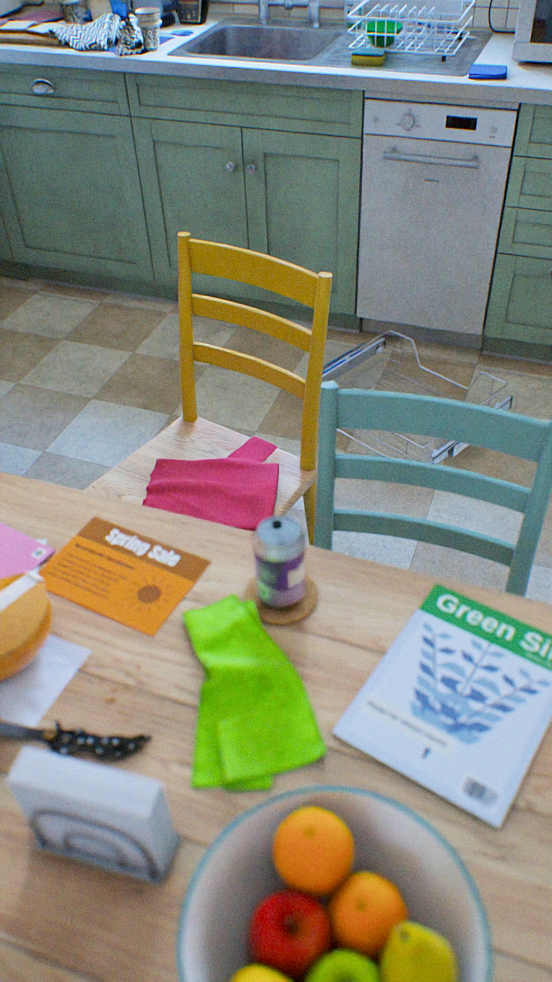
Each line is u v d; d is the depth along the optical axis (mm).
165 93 2600
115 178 2867
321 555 1148
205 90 2549
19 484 1281
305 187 2643
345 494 2347
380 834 795
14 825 867
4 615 979
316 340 1561
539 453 1193
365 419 1264
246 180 2690
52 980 756
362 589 1100
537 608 1067
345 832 760
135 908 801
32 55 2632
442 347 2913
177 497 1677
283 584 1027
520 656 1005
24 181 3010
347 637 1040
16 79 2750
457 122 2338
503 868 820
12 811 879
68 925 791
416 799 877
